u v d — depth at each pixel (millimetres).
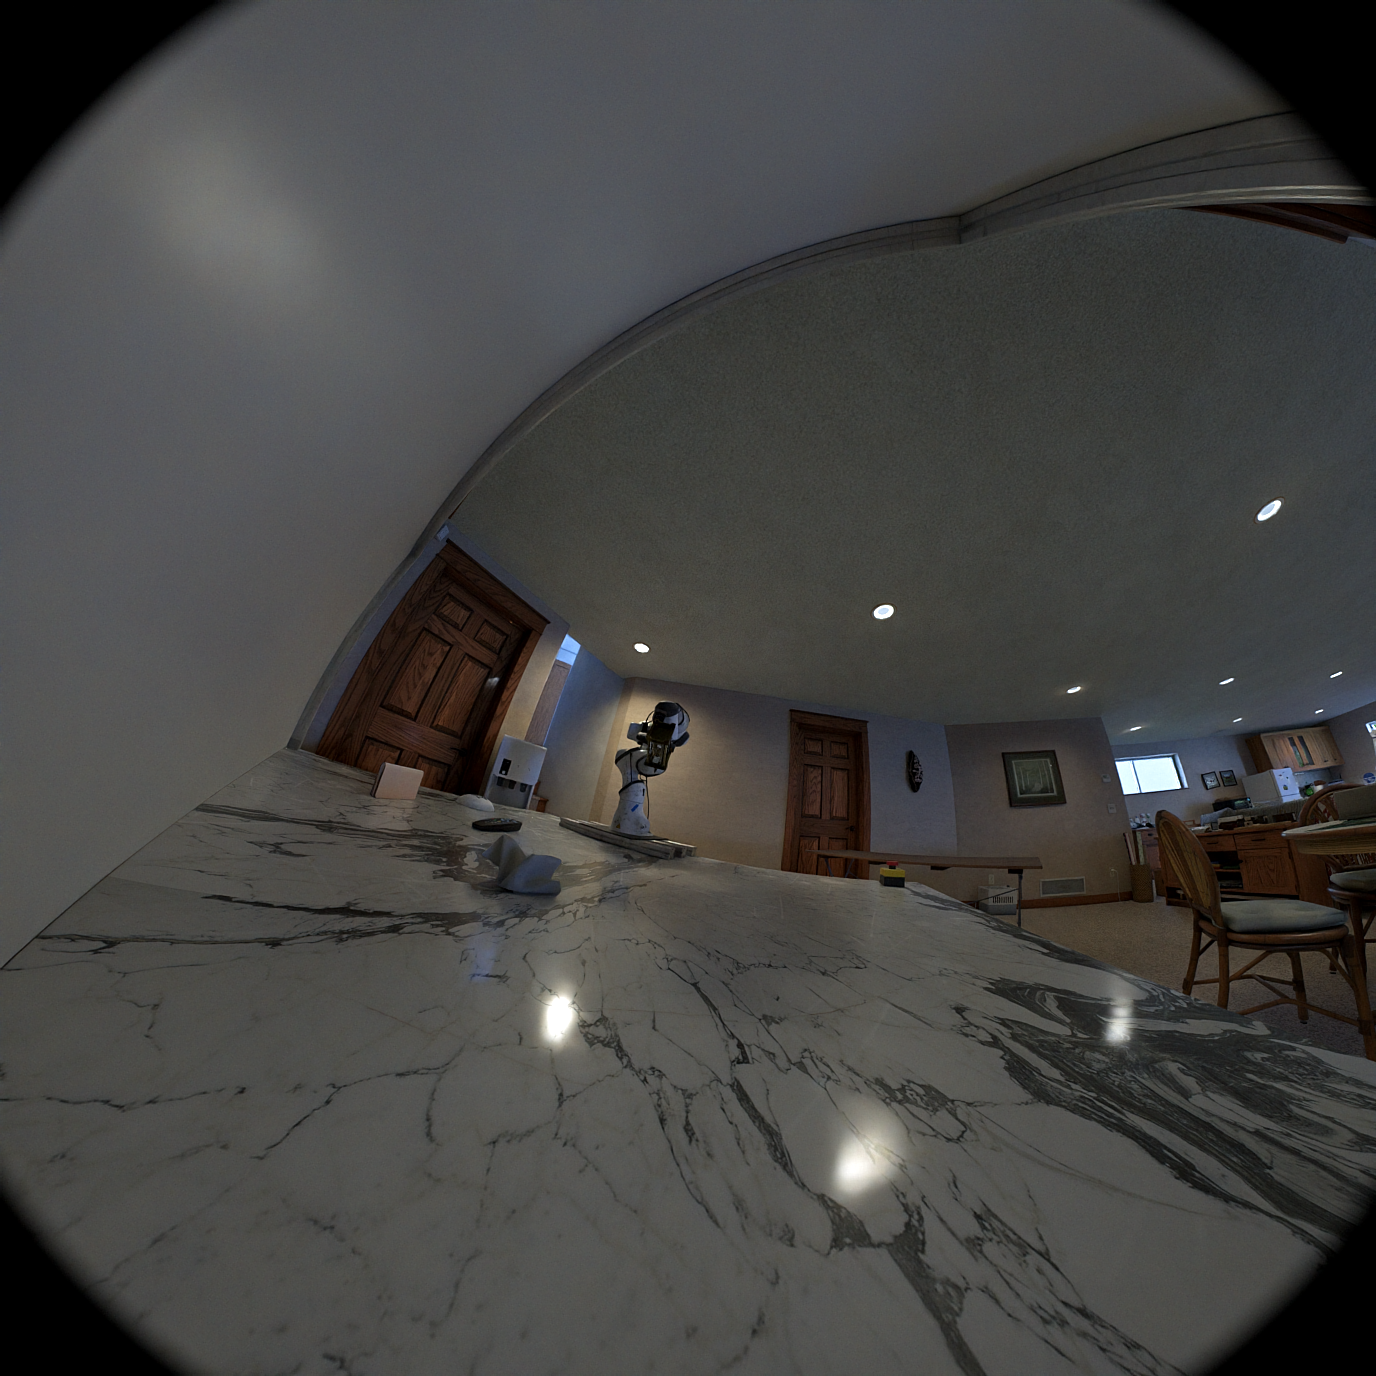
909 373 541
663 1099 77
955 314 322
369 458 129
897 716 3037
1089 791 1726
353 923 117
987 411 531
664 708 1094
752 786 2735
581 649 4128
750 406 806
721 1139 56
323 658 476
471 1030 88
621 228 61
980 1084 56
